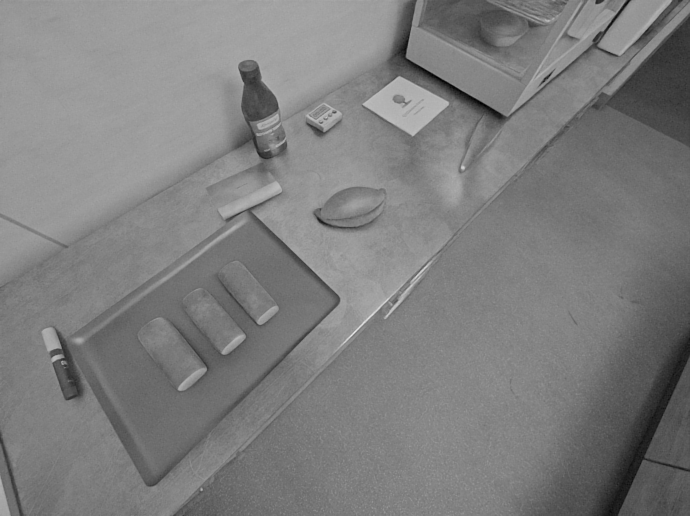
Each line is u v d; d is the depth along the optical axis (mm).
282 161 673
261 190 607
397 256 567
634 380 1302
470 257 1569
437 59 779
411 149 699
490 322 1410
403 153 693
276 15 563
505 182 658
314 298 523
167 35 462
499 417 1225
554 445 1184
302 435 1182
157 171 608
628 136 2027
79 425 429
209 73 548
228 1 490
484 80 723
